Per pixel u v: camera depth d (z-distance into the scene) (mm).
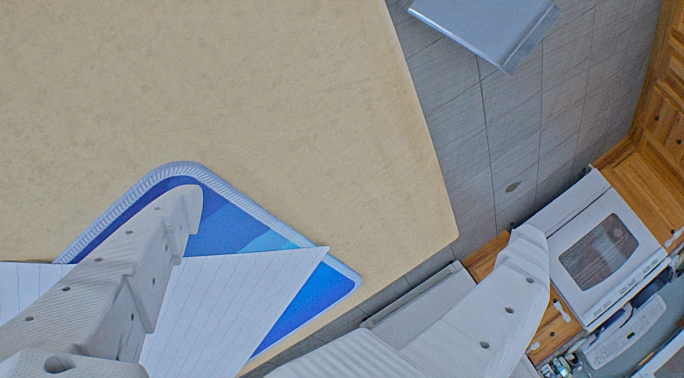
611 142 3118
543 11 1504
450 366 68
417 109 185
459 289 2944
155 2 103
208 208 165
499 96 1949
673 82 2245
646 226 2831
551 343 2739
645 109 2694
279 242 203
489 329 75
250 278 213
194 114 135
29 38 91
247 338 260
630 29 2075
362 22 139
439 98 1764
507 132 2216
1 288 140
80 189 132
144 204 148
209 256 185
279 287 232
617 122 2900
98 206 141
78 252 148
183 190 112
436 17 1308
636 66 2426
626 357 3039
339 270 251
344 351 56
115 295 79
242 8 117
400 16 1369
